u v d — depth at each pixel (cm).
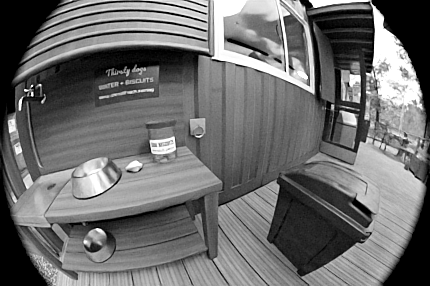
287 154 118.0
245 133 79.9
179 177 34.9
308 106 119.1
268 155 101.6
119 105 40.9
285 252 44.8
